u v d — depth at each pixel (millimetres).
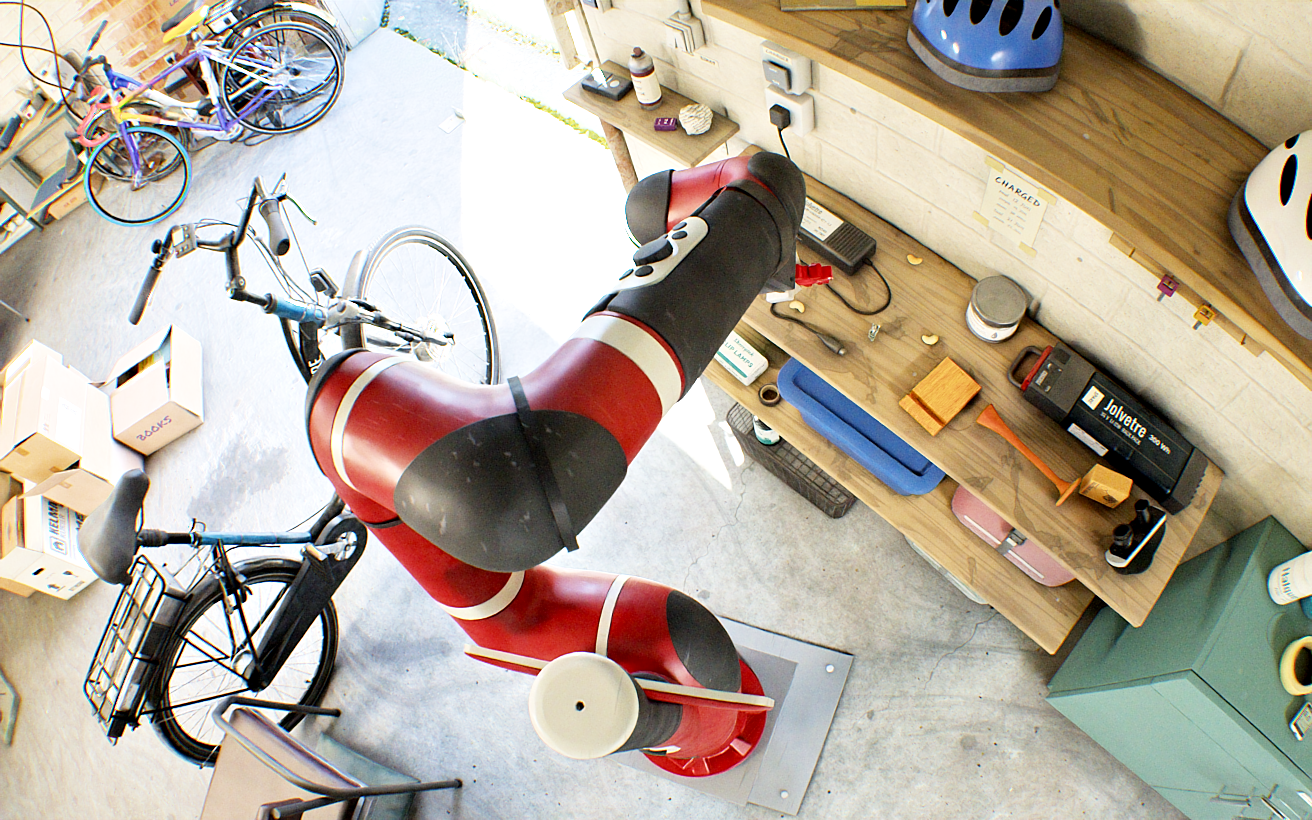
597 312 512
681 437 2194
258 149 3270
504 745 1881
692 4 1234
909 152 1143
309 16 2844
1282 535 955
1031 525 1070
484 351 2441
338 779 1435
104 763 1979
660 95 1506
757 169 632
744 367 1736
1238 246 544
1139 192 586
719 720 796
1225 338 849
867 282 1302
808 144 1346
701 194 692
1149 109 628
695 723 748
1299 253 439
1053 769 1600
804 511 2038
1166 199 578
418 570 624
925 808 1630
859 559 1954
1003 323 1149
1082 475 1086
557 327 2431
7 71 2772
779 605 1939
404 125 3065
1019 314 1150
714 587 1990
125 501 1218
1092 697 1324
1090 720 1449
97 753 2000
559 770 1830
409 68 3275
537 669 559
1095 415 1067
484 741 1893
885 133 1151
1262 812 958
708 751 891
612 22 1480
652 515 2107
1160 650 1101
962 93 667
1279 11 452
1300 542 942
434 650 2030
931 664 1796
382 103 3185
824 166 1366
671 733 660
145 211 3319
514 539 409
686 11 1243
